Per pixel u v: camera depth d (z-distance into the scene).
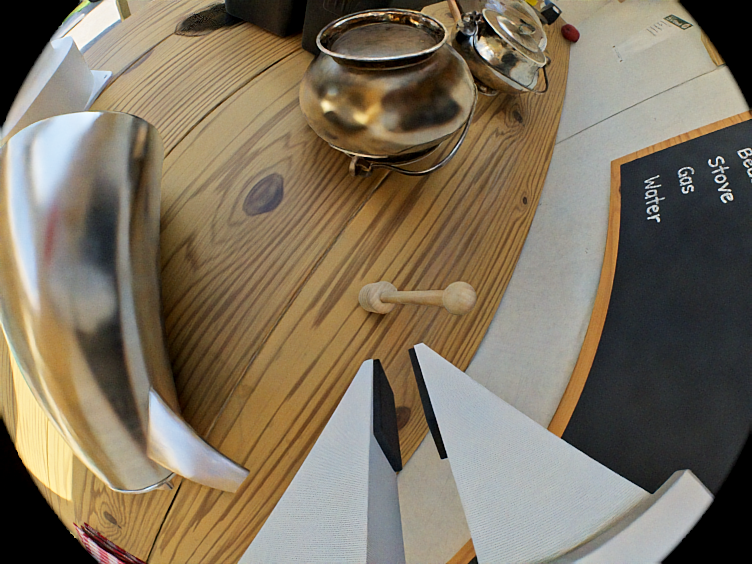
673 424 0.050
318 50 0.183
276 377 0.165
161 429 0.078
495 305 0.231
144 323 0.083
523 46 0.178
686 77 0.084
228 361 0.155
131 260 0.075
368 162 0.167
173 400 0.101
